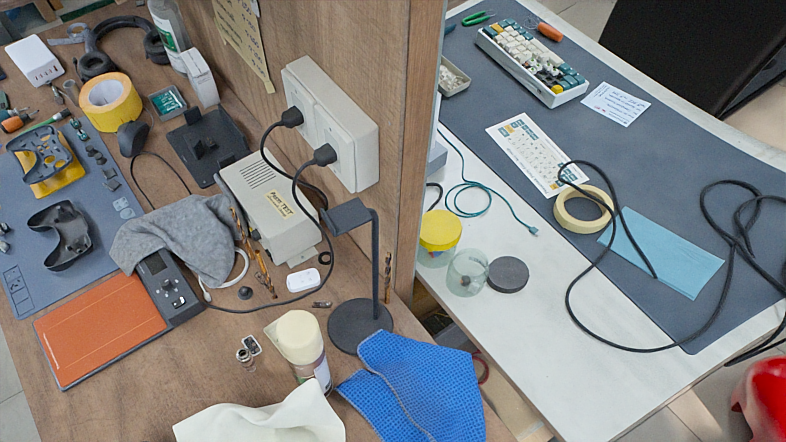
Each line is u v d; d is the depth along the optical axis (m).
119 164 1.020
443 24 0.470
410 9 0.438
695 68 1.671
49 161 1.034
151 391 0.803
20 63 1.125
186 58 1.021
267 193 0.848
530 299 0.807
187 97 1.085
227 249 0.873
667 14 1.661
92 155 1.030
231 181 0.867
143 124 1.021
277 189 0.850
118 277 0.890
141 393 0.803
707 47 1.627
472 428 0.721
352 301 0.829
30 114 1.096
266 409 0.745
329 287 0.853
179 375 0.810
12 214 0.987
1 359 1.745
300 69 0.643
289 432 0.722
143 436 0.772
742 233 0.811
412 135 0.570
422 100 0.534
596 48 1.030
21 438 1.614
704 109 1.709
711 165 0.879
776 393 1.187
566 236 0.846
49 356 0.835
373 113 0.586
